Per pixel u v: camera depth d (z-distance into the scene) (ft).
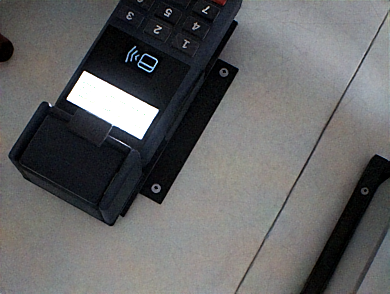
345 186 1.537
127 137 1.335
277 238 1.513
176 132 1.553
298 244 1.510
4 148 1.562
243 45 1.610
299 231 1.516
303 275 1.496
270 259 1.504
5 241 1.516
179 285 1.493
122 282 1.495
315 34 1.615
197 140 1.550
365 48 1.607
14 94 1.589
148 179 1.530
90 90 1.355
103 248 1.511
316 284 1.452
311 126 1.567
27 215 1.528
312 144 1.558
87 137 1.266
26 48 1.613
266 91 1.586
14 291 1.493
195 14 1.389
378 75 1.592
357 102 1.579
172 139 1.549
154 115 1.343
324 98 1.581
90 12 1.631
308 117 1.572
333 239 1.472
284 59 1.602
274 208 1.528
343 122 1.569
